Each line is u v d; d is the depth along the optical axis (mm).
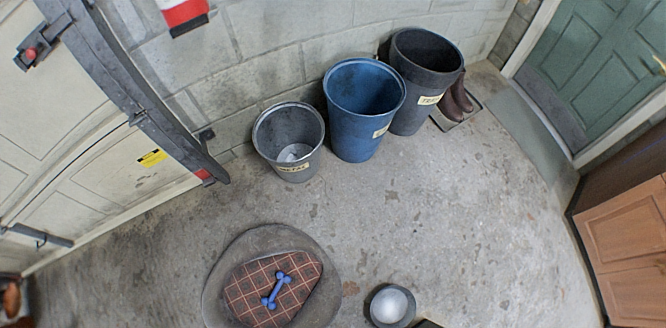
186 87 587
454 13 860
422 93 771
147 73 467
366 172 986
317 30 661
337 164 1006
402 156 1025
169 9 307
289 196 933
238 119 819
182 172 847
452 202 909
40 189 339
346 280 766
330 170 992
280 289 696
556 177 939
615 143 596
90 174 528
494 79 1336
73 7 157
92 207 639
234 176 975
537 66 1094
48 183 363
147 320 606
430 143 1060
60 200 469
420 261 792
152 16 361
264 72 703
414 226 864
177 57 491
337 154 1001
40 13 127
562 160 995
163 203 897
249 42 581
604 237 485
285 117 886
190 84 588
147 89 433
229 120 798
